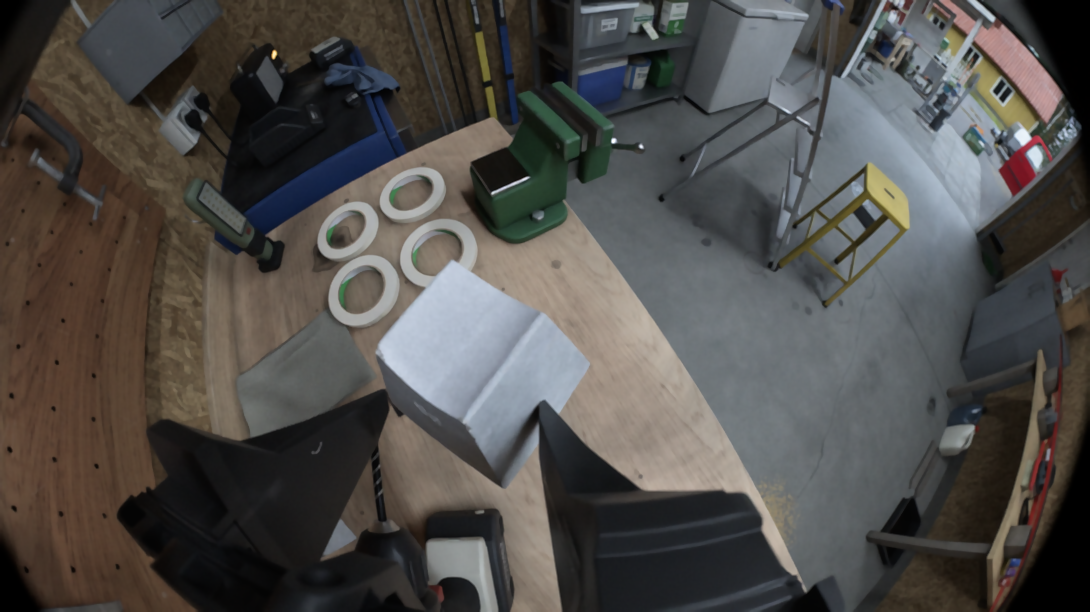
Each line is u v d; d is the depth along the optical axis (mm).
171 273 353
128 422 176
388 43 1199
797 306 1304
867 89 2270
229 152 632
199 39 507
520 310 95
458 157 572
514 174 421
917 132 1975
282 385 412
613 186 1644
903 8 1817
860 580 663
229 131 659
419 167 553
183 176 431
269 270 501
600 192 1632
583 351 416
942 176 1670
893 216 755
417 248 493
